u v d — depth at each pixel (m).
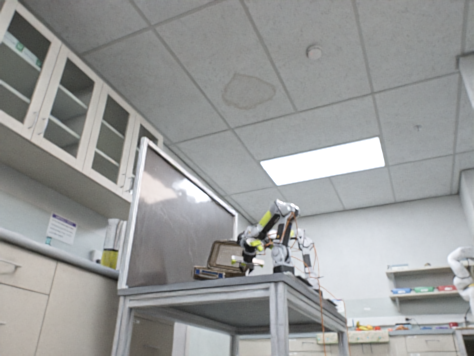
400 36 2.516
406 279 4.337
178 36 2.551
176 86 2.979
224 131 3.486
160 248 2.050
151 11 2.383
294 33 2.510
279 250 1.730
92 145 2.313
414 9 2.335
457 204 4.462
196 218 2.456
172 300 1.575
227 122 3.373
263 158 3.893
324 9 2.347
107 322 1.813
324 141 3.604
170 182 2.261
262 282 1.431
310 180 4.279
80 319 1.672
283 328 1.333
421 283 4.257
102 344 1.761
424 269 4.118
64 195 2.470
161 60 2.743
